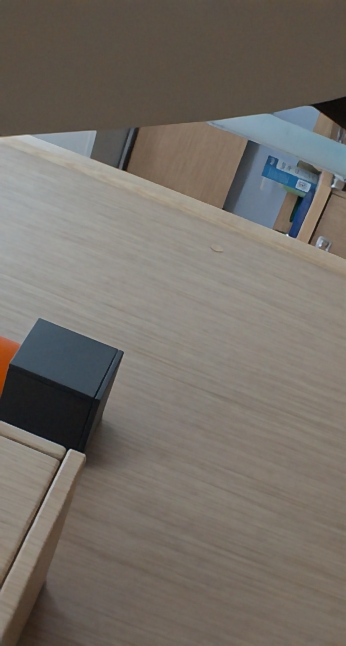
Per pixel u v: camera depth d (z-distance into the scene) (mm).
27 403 586
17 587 389
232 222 922
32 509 427
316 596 575
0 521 415
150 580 546
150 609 529
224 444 665
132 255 828
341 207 2558
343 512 645
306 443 694
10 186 859
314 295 871
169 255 847
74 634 499
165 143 3048
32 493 435
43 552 411
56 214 844
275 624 547
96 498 586
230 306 811
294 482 655
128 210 890
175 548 573
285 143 1567
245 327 792
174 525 588
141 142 3064
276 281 869
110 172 928
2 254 767
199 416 681
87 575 535
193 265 846
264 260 894
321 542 615
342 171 1572
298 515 629
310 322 831
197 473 633
